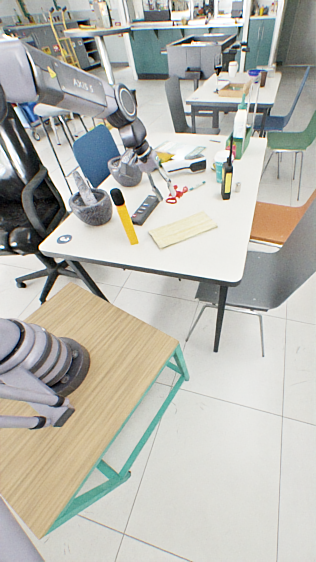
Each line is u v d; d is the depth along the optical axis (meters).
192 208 0.775
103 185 0.895
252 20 4.379
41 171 1.117
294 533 0.813
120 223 0.737
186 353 1.241
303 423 1.020
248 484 0.899
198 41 3.122
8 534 0.096
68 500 0.464
